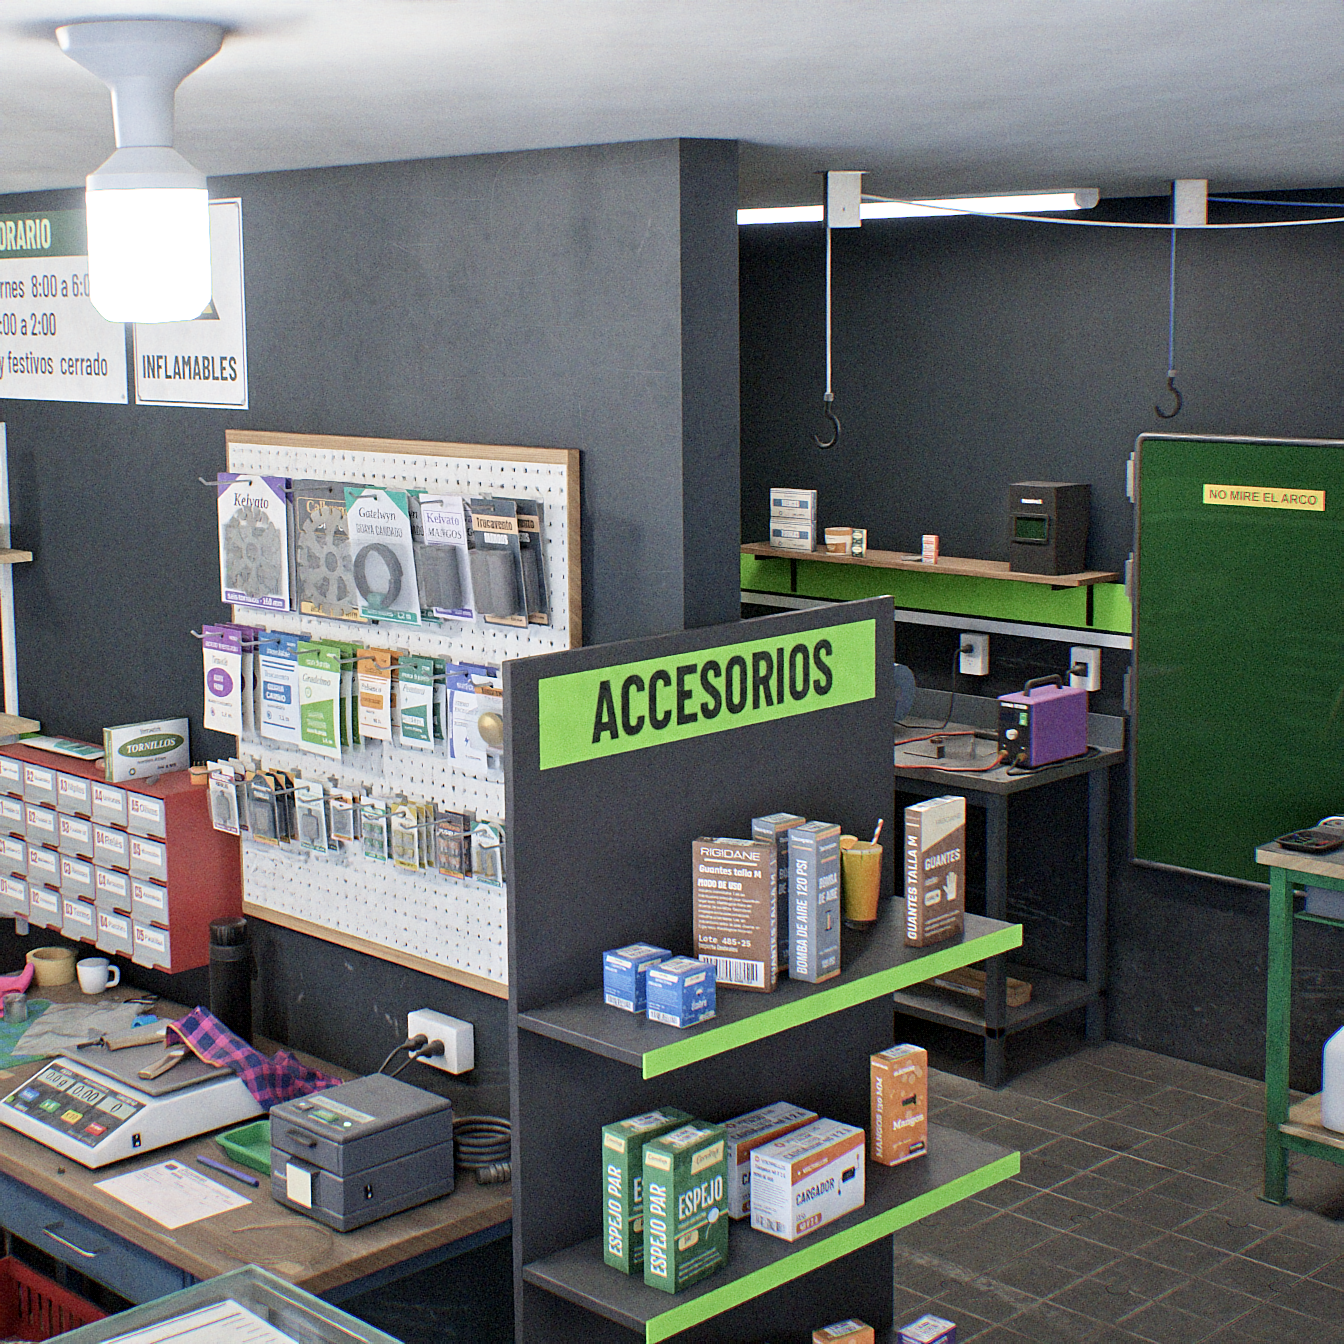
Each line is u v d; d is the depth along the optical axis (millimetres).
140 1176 3409
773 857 3035
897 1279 4995
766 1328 3382
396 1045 3754
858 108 2618
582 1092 3078
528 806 2968
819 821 3372
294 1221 3235
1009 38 1860
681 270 3111
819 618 3335
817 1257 3071
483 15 1619
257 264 3834
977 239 6584
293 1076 3684
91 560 4321
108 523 4263
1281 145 3645
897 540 6908
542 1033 2950
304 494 3693
